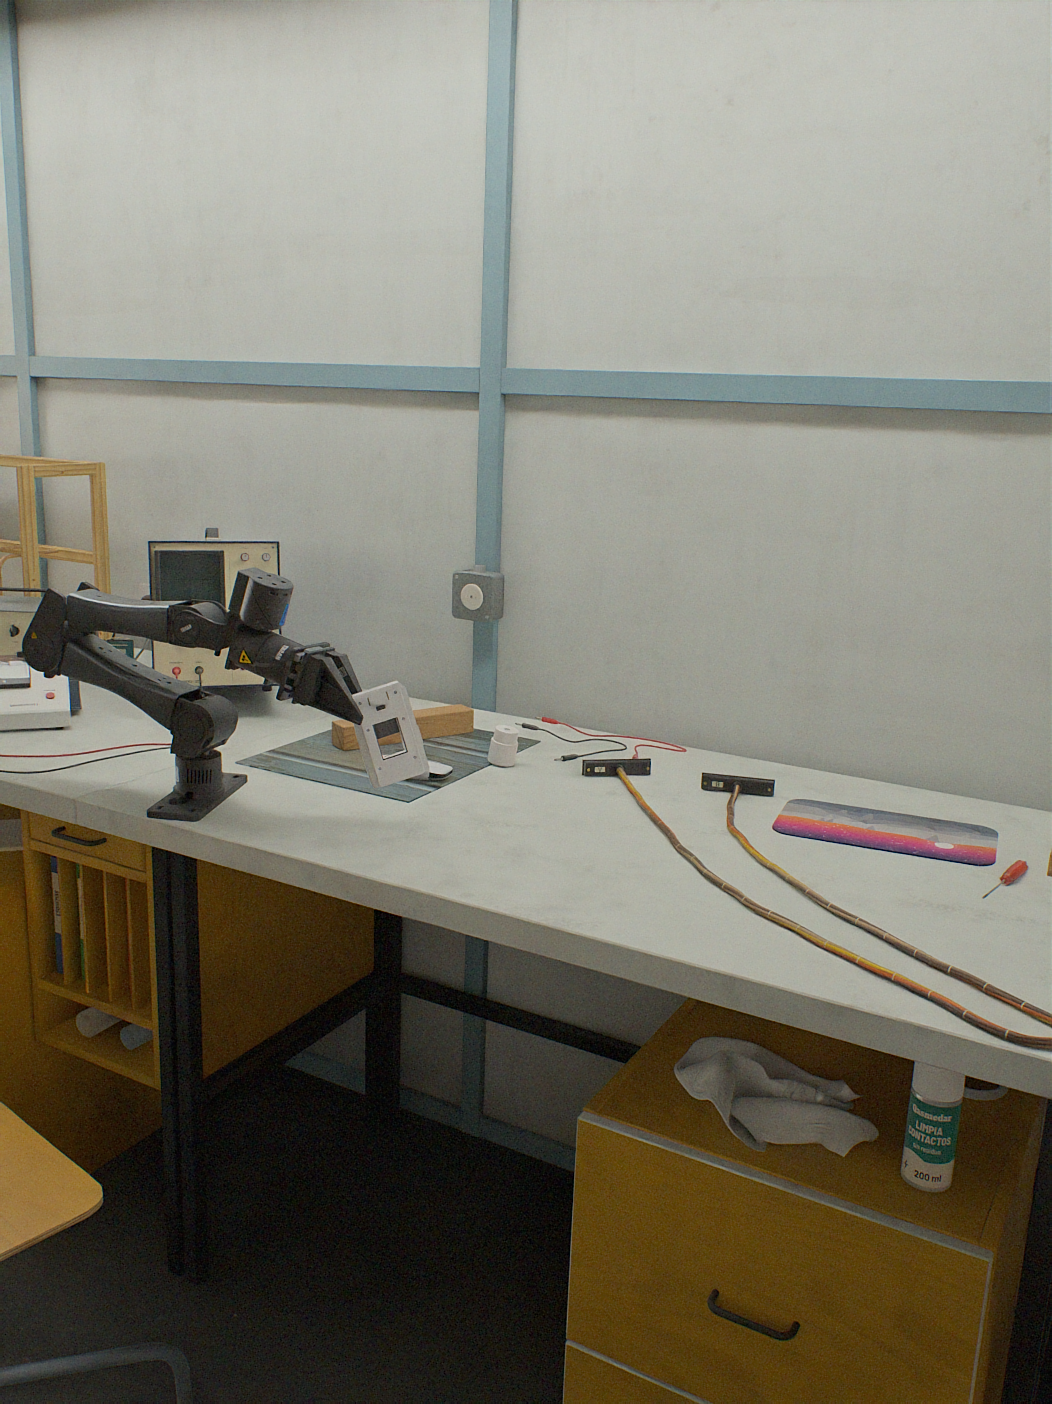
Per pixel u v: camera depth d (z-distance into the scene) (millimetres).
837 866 1587
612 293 2056
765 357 1950
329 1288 2090
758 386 1945
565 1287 2113
